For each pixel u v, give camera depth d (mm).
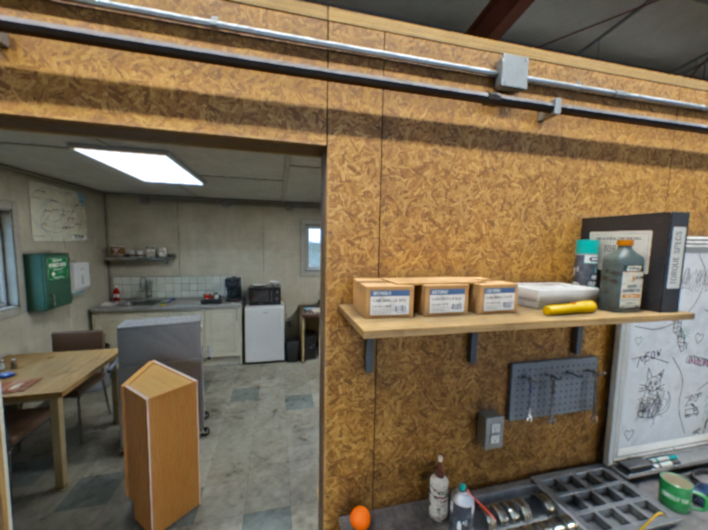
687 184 1270
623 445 1258
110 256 4424
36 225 3118
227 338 4383
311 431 2937
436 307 821
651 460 1262
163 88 796
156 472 1867
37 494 2186
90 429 2922
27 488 2237
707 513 1078
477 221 1053
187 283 4696
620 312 908
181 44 797
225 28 802
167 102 801
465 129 1010
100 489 2233
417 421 1071
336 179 924
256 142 895
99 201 4221
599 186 1164
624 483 1162
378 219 968
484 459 1156
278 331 4519
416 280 882
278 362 4579
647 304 952
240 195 4347
